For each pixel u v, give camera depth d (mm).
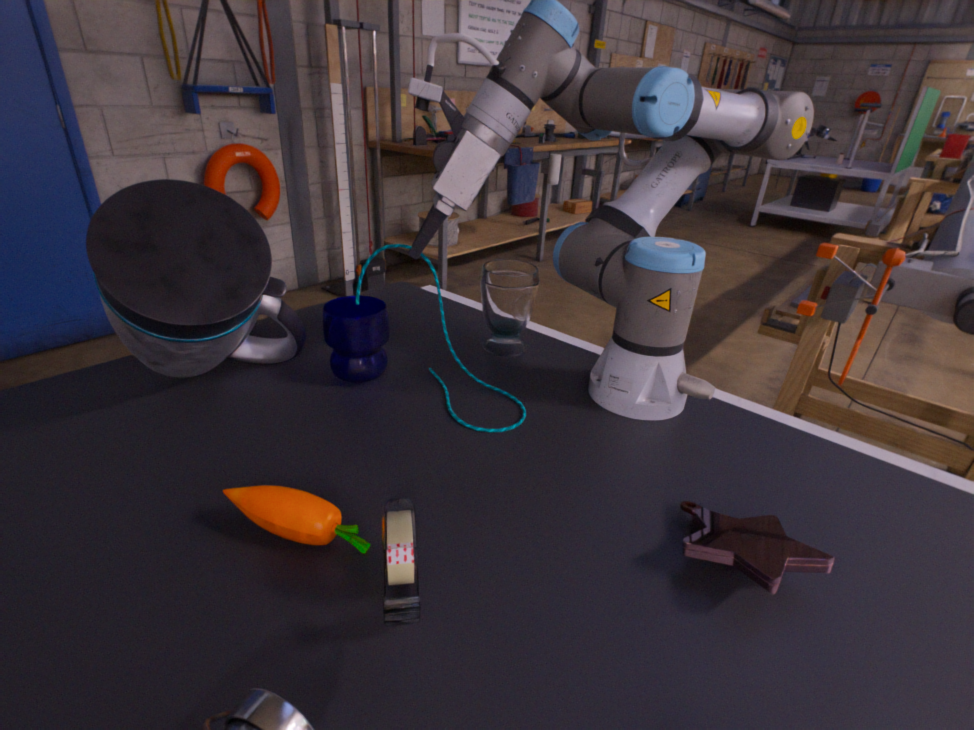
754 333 3278
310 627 397
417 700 354
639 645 397
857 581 460
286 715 285
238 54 2838
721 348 3057
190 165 2845
